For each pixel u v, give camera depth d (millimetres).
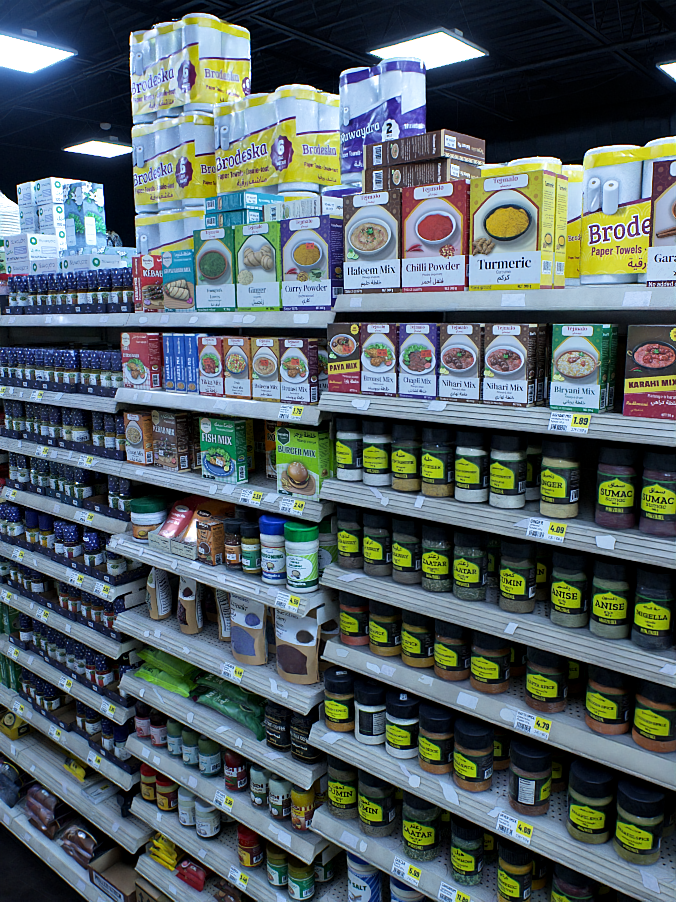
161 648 1758
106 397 1875
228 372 1562
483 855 1323
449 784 1292
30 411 2188
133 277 1804
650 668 1063
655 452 1027
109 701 2004
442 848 1411
